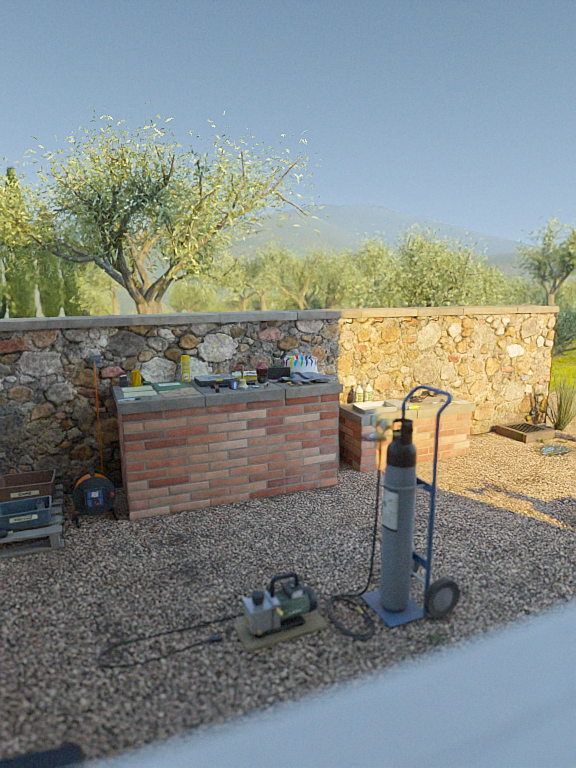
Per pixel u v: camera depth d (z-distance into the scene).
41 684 1.854
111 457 3.701
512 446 4.671
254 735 0.402
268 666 1.968
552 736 0.393
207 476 3.386
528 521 3.169
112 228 6.962
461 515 3.273
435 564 2.698
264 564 2.717
